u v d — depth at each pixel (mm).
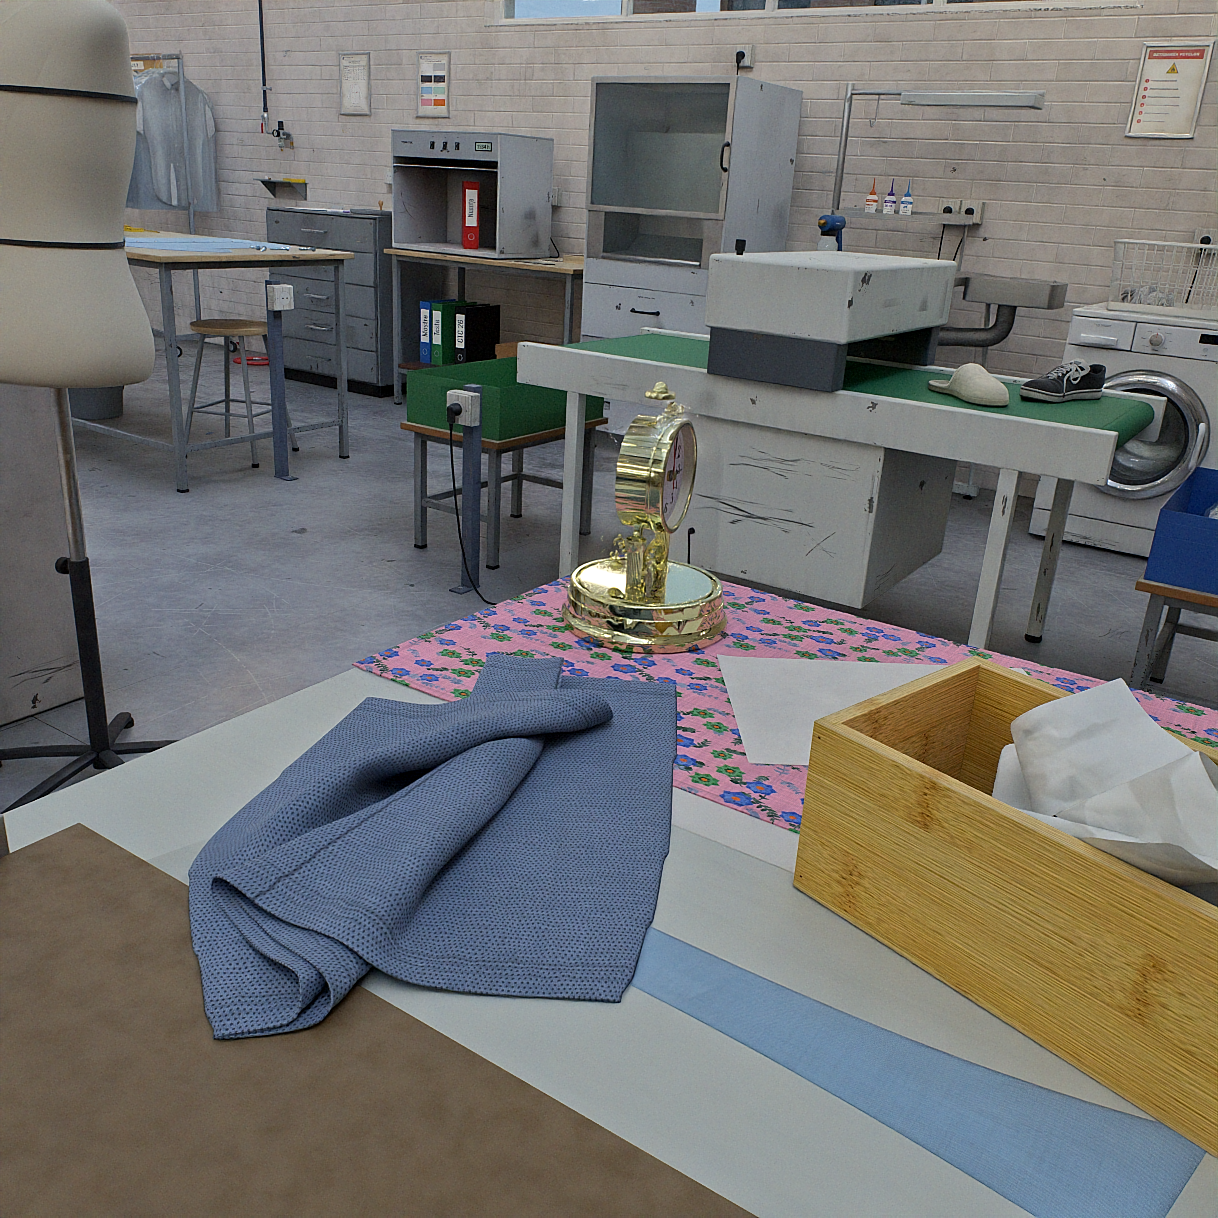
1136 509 3993
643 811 551
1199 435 3738
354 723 622
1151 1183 359
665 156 4904
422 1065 385
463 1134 358
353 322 6015
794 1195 347
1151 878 373
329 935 429
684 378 2857
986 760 543
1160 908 367
